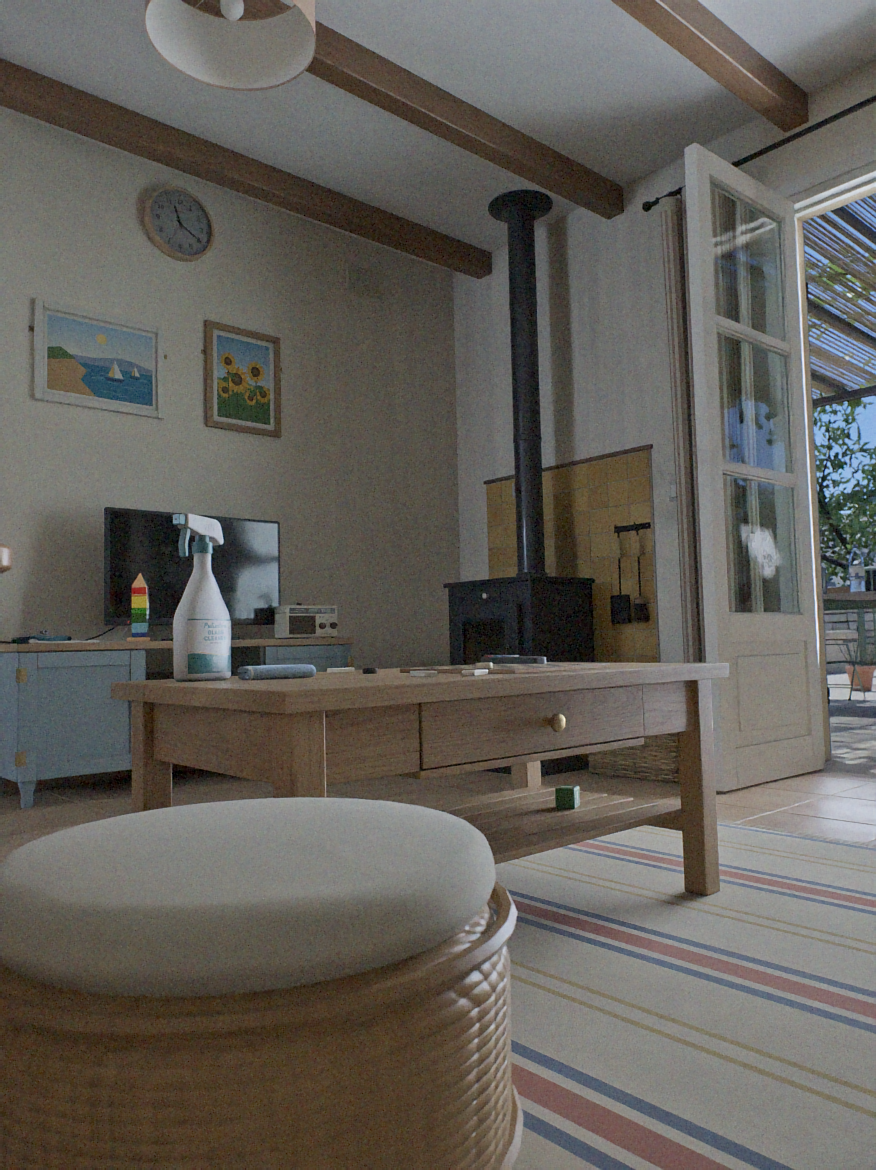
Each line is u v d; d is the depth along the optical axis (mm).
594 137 3472
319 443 4047
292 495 3930
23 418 3188
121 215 3487
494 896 660
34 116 3076
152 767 1400
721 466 2793
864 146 3065
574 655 3655
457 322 4658
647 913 1534
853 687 6644
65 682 2812
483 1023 544
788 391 3149
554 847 1435
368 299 4289
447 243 4267
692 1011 1130
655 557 3668
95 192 3423
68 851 586
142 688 1339
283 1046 462
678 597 3582
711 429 2769
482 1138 538
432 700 1177
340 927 483
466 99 3210
